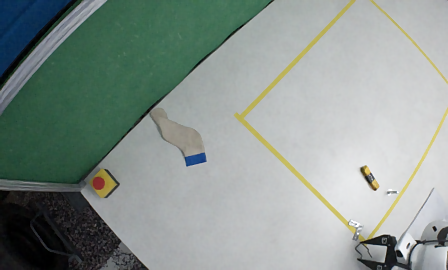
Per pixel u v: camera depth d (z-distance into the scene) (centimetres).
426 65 99.1
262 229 87.7
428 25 103.3
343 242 86.3
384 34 101.5
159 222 88.2
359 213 88.1
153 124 94.5
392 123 94.2
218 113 95.1
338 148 92.6
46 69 42.6
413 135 93.3
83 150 76.7
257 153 92.5
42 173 65.8
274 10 102.9
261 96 96.2
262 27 101.4
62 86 49.8
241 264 85.4
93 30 46.5
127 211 88.9
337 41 100.5
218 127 94.2
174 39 72.2
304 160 92.0
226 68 98.2
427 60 99.6
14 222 153.1
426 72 98.4
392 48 100.3
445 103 95.8
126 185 90.6
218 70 98.1
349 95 96.3
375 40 100.8
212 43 94.2
